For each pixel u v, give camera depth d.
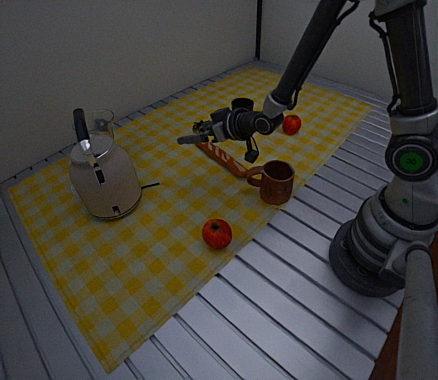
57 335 0.439
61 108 0.810
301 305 0.480
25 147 0.777
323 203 0.653
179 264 0.547
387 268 0.344
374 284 0.443
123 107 0.992
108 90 0.908
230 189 0.702
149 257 0.561
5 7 0.575
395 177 0.366
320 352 0.408
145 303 0.486
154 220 0.636
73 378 0.388
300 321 0.450
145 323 0.457
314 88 1.148
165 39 0.972
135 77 0.964
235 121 0.556
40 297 0.493
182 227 0.618
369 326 0.431
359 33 1.005
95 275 0.530
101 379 0.388
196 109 1.031
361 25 0.982
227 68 1.322
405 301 0.192
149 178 0.746
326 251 0.553
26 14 0.612
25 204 0.690
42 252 0.572
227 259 0.552
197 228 0.614
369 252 0.425
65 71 0.761
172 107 1.054
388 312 0.445
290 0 1.125
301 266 0.531
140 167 0.784
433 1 0.786
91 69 0.821
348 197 0.663
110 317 0.465
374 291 0.450
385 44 0.281
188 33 1.035
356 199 0.657
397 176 0.358
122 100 0.973
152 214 0.650
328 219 0.615
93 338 0.436
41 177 0.774
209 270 0.535
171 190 0.708
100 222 0.636
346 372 0.382
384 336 0.416
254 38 1.355
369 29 0.969
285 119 0.851
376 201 0.405
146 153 0.834
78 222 0.638
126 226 0.625
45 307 0.478
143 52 0.933
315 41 0.329
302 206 0.649
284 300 0.481
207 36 1.117
